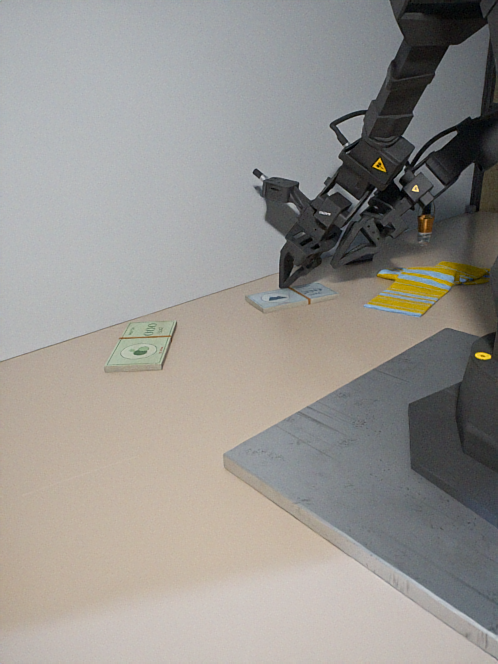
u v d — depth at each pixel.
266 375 0.597
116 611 0.322
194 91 0.747
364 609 0.316
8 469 0.459
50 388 0.593
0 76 0.580
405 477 0.401
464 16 0.478
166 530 0.383
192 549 0.365
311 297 0.806
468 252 1.030
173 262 0.802
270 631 0.305
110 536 0.380
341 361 0.620
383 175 0.664
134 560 0.359
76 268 0.699
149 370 0.621
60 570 0.354
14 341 0.670
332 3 0.877
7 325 0.658
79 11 0.616
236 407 0.536
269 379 0.588
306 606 0.319
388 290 0.834
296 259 0.746
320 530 0.368
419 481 0.396
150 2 0.670
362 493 0.386
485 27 1.211
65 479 0.442
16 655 0.299
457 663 0.283
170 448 0.476
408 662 0.285
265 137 0.858
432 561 0.327
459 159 0.746
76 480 0.441
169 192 0.764
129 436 0.497
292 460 0.426
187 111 0.748
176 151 0.754
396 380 0.540
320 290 0.835
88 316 0.730
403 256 1.025
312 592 0.328
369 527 0.355
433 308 0.763
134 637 0.306
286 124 0.881
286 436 0.458
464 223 1.268
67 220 0.674
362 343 0.664
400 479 0.399
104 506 0.410
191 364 0.632
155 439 0.490
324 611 0.316
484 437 0.389
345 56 0.931
